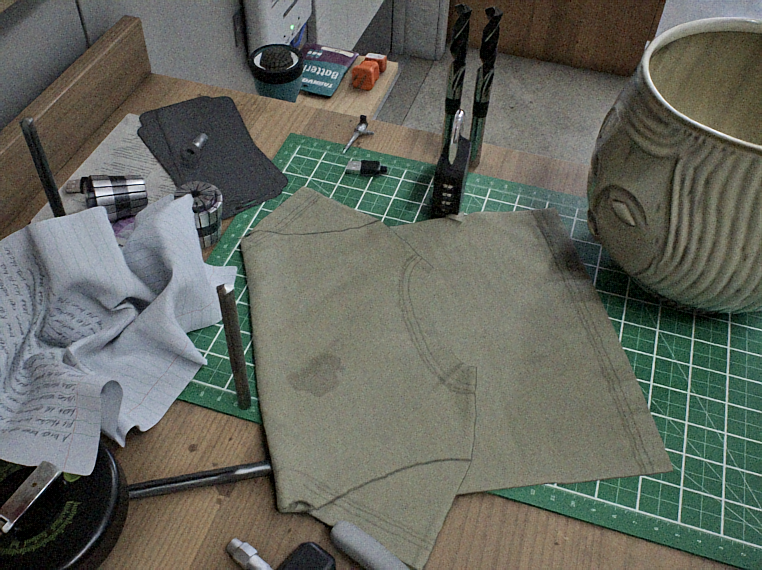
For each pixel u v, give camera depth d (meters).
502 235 0.656
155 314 0.533
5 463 0.481
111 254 0.531
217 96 0.788
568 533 0.488
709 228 0.503
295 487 0.492
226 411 0.540
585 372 0.565
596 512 0.496
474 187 0.699
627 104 0.538
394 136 0.750
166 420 0.537
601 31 2.290
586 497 0.502
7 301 0.547
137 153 0.725
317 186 0.696
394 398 0.544
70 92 0.694
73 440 0.478
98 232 0.531
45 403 0.492
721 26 0.573
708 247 0.510
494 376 0.561
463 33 0.633
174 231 0.558
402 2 2.287
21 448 0.483
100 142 0.736
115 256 0.532
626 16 2.237
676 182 0.503
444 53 2.431
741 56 0.597
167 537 0.482
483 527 0.490
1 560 0.442
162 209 0.569
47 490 0.462
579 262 0.637
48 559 0.441
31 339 0.572
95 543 0.447
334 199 0.686
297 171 0.710
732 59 0.601
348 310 0.596
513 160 0.729
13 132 0.646
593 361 0.571
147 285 0.566
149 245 0.559
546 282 0.622
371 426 0.529
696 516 0.495
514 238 0.654
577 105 2.262
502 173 0.716
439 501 0.497
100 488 0.465
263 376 0.549
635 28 2.253
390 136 0.750
